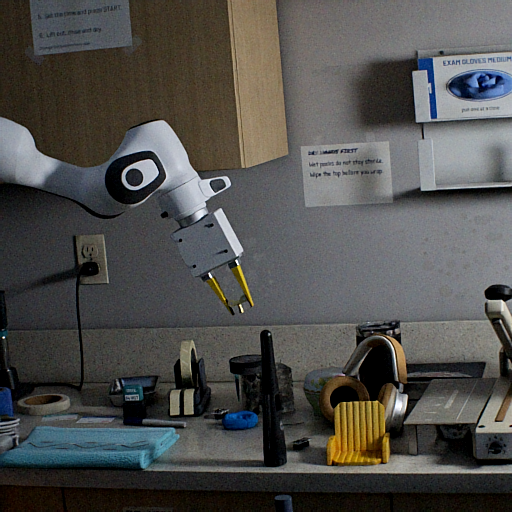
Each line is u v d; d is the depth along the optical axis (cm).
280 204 284.7
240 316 291.7
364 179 278.3
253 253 288.3
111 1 252.7
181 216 238.6
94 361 301.6
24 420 273.4
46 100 260.2
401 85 272.7
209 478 229.3
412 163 274.9
